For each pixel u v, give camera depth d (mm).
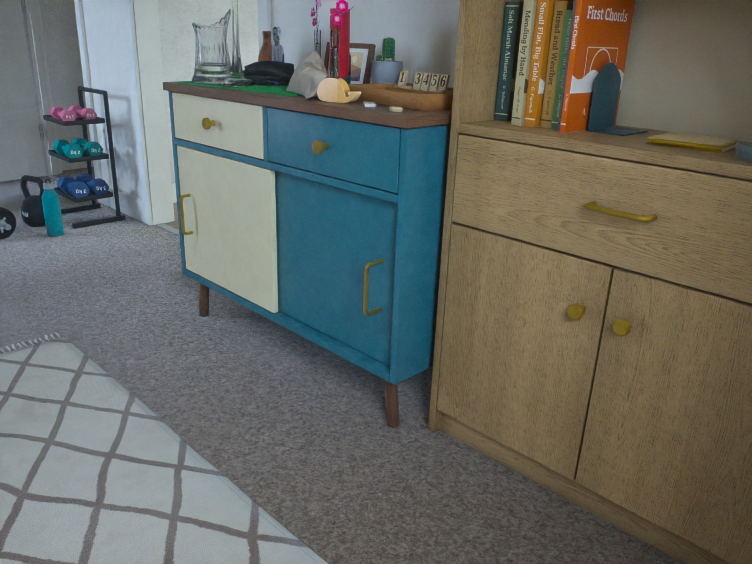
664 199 1049
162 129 3054
